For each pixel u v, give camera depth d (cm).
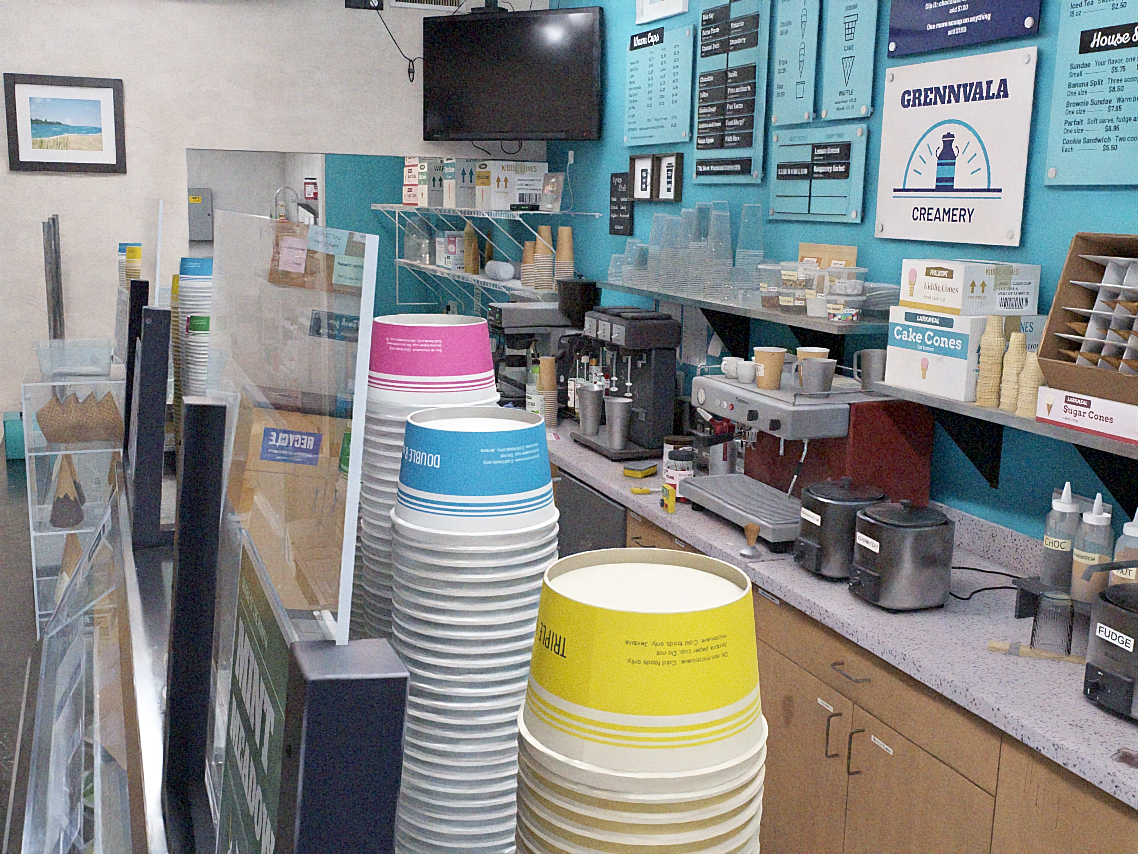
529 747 48.5
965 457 325.5
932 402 290.8
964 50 318.0
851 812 274.1
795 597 287.5
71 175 534.0
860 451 318.1
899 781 256.6
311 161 1259.6
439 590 63.4
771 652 303.9
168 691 111.1
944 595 275.4
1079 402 248.5
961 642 256.0
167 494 230.9
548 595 47.5
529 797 48.5
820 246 376.9
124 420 252.2
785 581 294.7
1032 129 296.5
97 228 541.9
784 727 299.8
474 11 556.9
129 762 138.6
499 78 555.8
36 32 518.7
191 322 217.4
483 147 599.8
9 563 325.8
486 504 62.8
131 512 203.9
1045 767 215.9
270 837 61.5
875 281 359.2
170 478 243.8
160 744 126.8
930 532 269.8
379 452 72.9
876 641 257.8
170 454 256.7
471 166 638.3
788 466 345.0
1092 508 282.7
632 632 44.9
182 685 110.0
